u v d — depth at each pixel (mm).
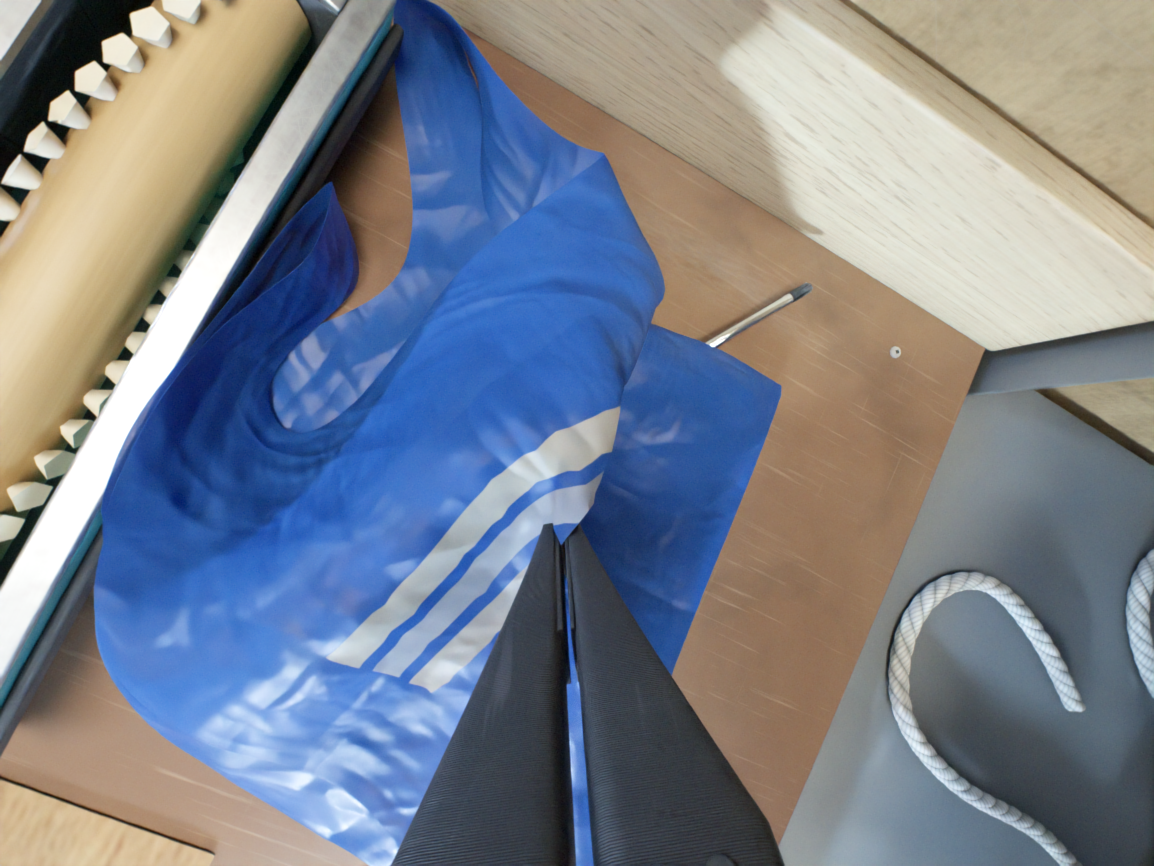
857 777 275
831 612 252
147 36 136
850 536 255
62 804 191
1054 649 286
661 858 61
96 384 158
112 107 139
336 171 215
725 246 246
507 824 66
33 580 141
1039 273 204
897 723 280
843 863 272
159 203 150
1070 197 173
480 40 227
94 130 138
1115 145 162
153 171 146
